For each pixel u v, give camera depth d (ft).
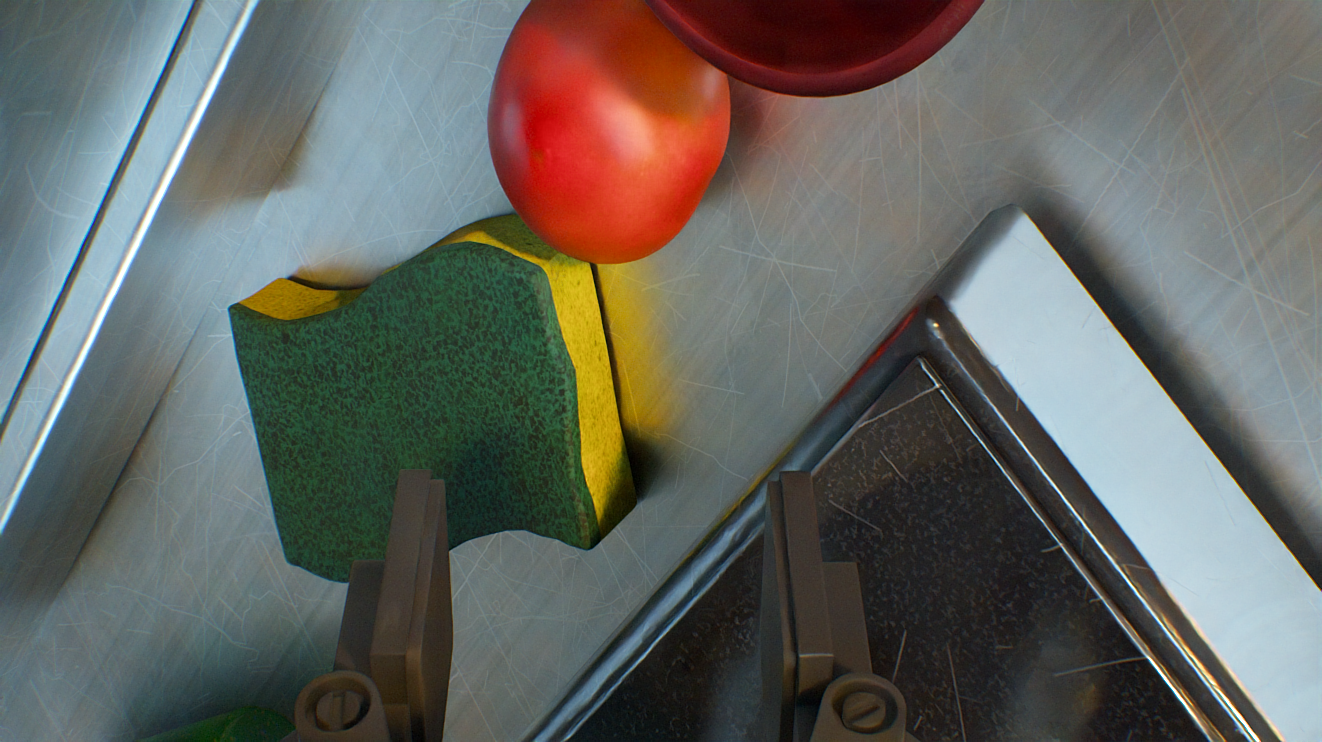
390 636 0.815
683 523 1.493
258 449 1.709
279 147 1.537
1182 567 1.090
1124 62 1.200
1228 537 1.152
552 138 1.239
